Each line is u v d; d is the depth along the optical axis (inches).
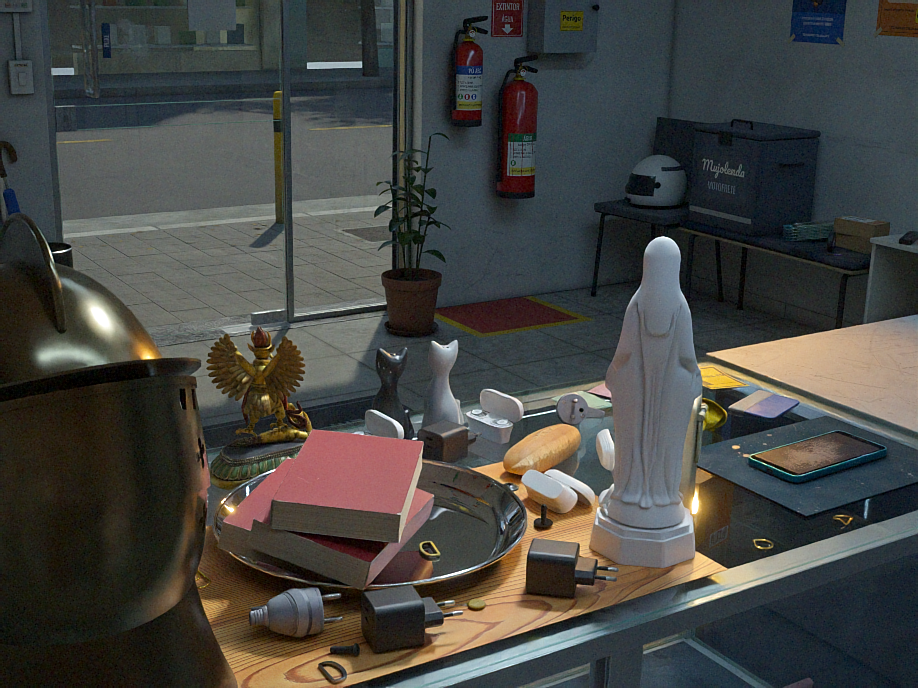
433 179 219.49
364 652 38.97
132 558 31.87
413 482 44.40
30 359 31.44
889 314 190.88
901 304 191.84
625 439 45.29
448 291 227.27
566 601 42.45
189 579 34.29
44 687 32.22
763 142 202.18
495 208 228.13
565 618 41.31
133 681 33.22
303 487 41.88
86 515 30.70
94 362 32.06
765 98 221.91
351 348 201.31
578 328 215.60
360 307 222.08
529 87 216.85
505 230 230.59
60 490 30.31
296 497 41.03
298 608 39.02
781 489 52.01
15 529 30.30
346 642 39.54
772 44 218.73
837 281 213.60
